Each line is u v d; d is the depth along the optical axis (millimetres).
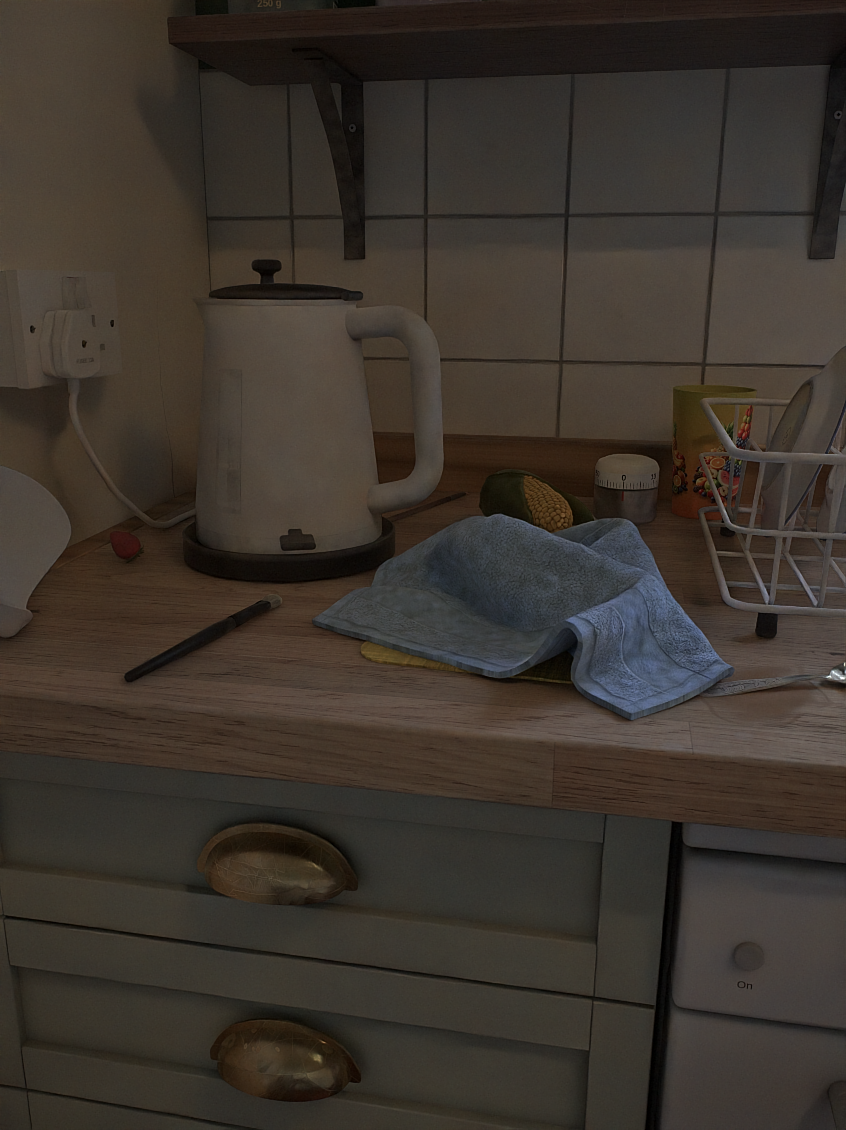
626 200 1027
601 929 576
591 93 1006
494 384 1106
